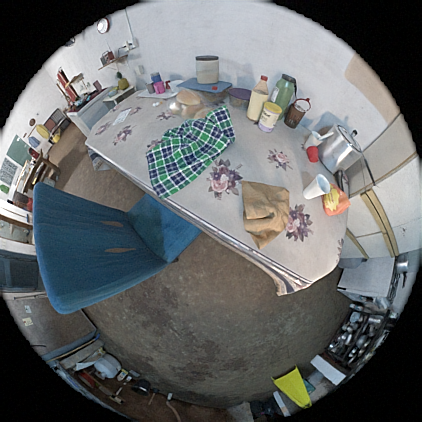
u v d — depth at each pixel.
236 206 0.444
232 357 0.814
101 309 0.969
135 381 0.542
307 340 0.763
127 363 0.710
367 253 0.472
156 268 0.558
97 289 0.213
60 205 0.266
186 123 0.474
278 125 0.569
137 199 1.333
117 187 1.390
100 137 0.605
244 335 0.908
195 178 0.475
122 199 1.341
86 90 1.035
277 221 0.395
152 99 0.692
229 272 1.112
